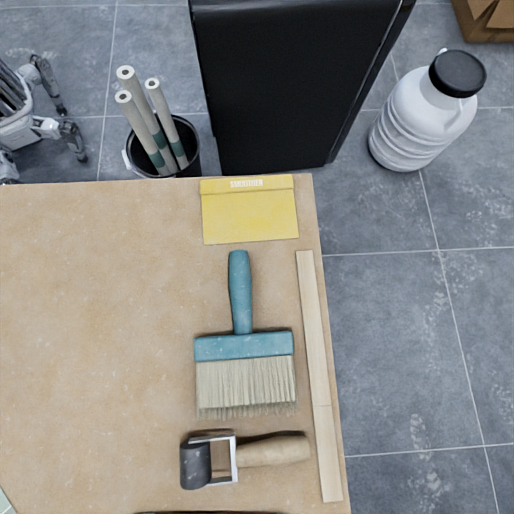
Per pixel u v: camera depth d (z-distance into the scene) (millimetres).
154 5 1582
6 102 988
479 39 1558
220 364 317
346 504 305
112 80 1434
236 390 310
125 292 360
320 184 1305
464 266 1218
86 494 302
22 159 1299
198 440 299
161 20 1553
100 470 308
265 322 355
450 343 1129
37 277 362
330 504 305
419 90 1023
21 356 337
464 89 925
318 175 1317
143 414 324
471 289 1191
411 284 1190
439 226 1265
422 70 1062
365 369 1094
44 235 378
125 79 781
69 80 1427
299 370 341
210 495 304
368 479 996
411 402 1067
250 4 605
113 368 336
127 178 1287
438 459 1018
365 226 1255
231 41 665
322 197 1287
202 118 1385
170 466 310
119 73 784
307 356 342
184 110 1395
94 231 381
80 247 374
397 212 1278
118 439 316
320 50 723
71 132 1068
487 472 1011
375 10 646
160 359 340
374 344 1120
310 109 928
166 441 317
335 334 1127
